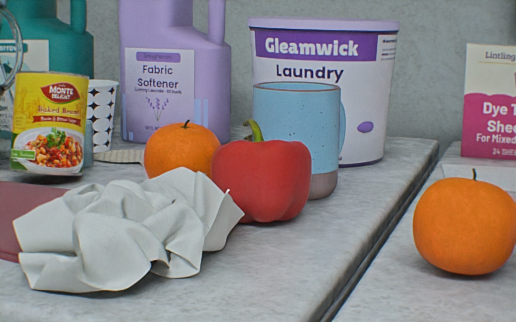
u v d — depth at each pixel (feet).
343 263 1.914
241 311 1.589
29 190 2.526
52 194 2.480
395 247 2.018
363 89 2.914
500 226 1.705
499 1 3.779
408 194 2.795
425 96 3.993
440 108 3.979
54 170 2.582
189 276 1.786
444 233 1.721
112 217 1.672
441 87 3.957
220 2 3.247
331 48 2.841
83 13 3.422
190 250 1.766
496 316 1.564
